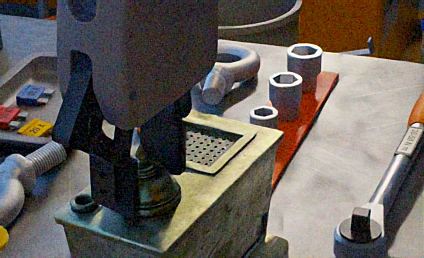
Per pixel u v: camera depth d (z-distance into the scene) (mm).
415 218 718
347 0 1537
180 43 501
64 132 478
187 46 512
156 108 501
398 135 836
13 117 867
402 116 868
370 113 875
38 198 761
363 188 759
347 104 893
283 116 849
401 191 753
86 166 805
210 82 878
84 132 487
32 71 960
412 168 784
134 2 454
